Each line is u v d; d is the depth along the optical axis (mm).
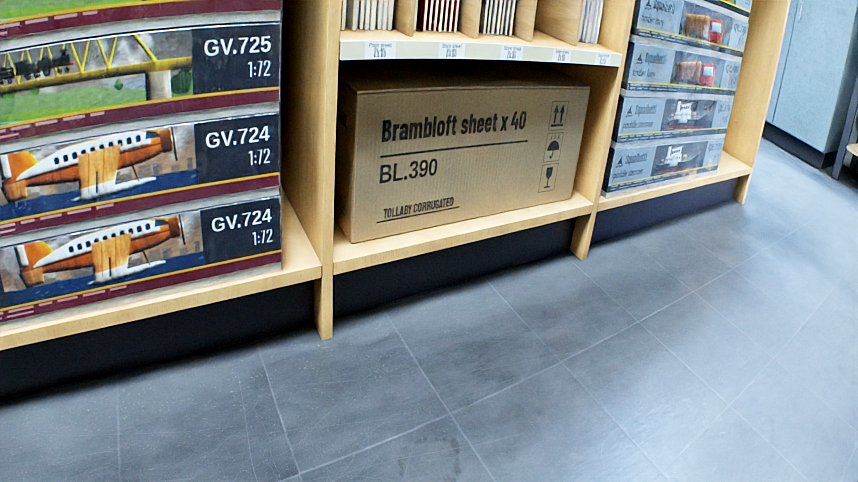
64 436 510
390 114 720
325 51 606
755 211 1505
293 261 703
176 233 574
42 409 528
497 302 905
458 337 813
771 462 652
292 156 795
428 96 745
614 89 936
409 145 757
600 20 924
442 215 842
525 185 929
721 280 1090
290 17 738
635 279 1038
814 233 1454
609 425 696
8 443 471
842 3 1917
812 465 647
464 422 671
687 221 1333
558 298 942
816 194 1832
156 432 559
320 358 725
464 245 909
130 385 605
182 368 653
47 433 504
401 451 617
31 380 536
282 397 653
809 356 884
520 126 870
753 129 1462
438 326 828
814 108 2141
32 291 480
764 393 781
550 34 909
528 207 957
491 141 845
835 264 1281
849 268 1277
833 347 919
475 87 787
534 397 726
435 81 773
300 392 666
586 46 891
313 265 703
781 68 2277
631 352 838
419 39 674
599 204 1034
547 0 904
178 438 561
